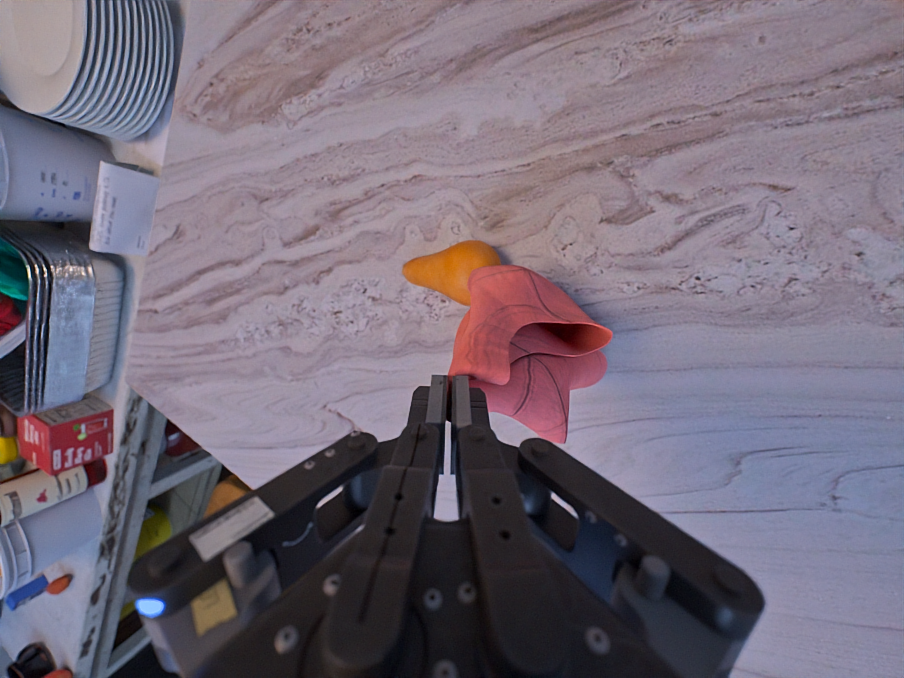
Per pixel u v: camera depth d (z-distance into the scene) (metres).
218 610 0.071
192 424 0.633
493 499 0.084
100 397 0.816
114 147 0.673
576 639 0.063
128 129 0.600
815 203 0.299
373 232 0.449
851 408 0.310
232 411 0.591
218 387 0.594
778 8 0.289
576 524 0.106
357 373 0.490
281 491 0.090
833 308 0.305
